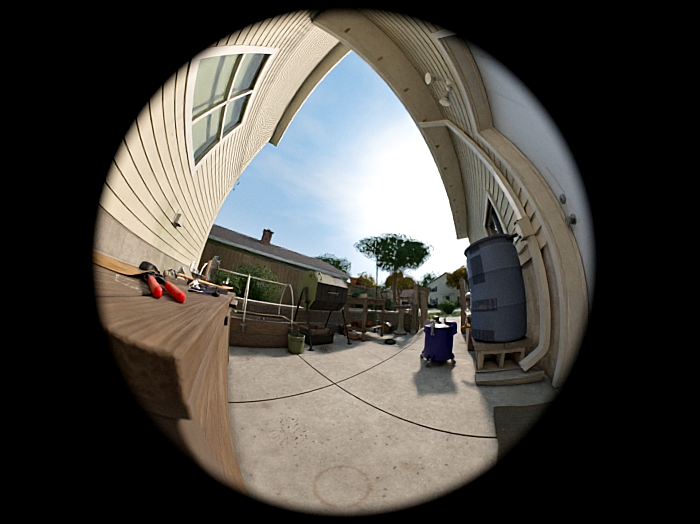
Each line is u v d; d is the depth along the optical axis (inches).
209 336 3.55
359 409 18.11
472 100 12.65
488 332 24.00
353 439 10.27
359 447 8.59
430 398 18.22
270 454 5.08
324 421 14.18
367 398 21.95
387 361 44.34
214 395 4.41
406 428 11.35
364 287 104.16
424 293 123.35
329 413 16.54
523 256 23.18
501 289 23.67
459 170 78.27
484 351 22.78
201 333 2.51
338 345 65.01
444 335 36.29
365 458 6.46
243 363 27.51
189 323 2.43
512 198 19.85
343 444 9.21
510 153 14.29
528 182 11.68
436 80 14.95
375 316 92.76
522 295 18.67
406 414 15.01
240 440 5.32
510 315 19.47
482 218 66.27
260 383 21.43
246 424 8.71
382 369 37.52
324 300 67.67
